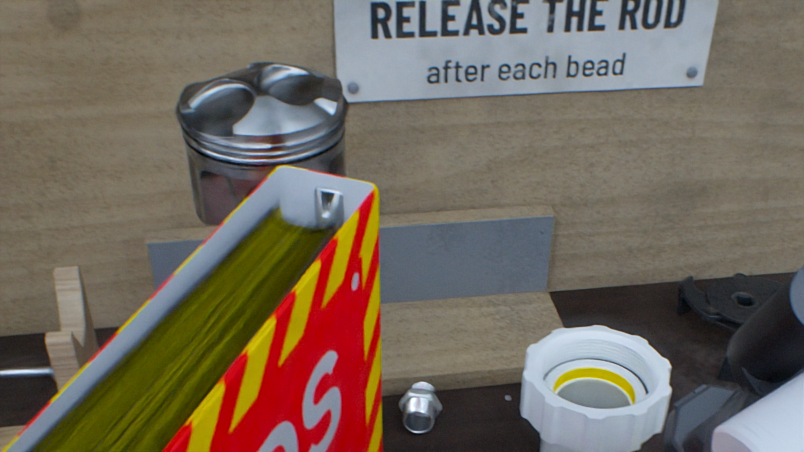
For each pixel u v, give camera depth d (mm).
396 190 911
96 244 888
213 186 632
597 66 870
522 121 893
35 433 391
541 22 836
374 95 848
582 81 876
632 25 853
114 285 916
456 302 965
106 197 863
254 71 627
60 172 841
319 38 813
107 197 863
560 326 945
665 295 1020
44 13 762
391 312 949
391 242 918
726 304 932
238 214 503
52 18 766
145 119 827
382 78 840
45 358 909
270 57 815
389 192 911
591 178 942
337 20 803
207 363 430
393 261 931
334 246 486
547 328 942
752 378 524
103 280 911
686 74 890
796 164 976
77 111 813
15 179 838
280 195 541
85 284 910
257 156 602
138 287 922
